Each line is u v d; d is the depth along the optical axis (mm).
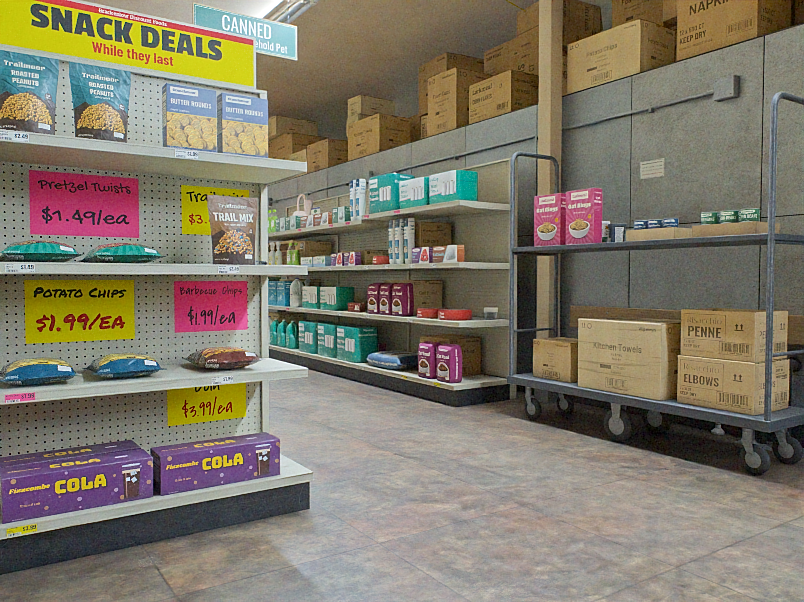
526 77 4865
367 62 7246
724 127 3436
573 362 3591
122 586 1738
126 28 2293
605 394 3284
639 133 3866
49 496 1864
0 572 1806
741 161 3365
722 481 2641
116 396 2321
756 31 3318
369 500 2413
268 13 5909
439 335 4748
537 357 3794
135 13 2308
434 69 6317
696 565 1867
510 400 4399
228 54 2496
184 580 1773
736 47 3375
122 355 2096
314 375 5534
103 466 1941
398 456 3011
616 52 4025
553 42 4227
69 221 2220
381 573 1815
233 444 2177
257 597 1678
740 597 1679
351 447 3172
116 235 2304
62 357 2222
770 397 2628
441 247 4340
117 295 2312
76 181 2229
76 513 1887
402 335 5516
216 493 2106
